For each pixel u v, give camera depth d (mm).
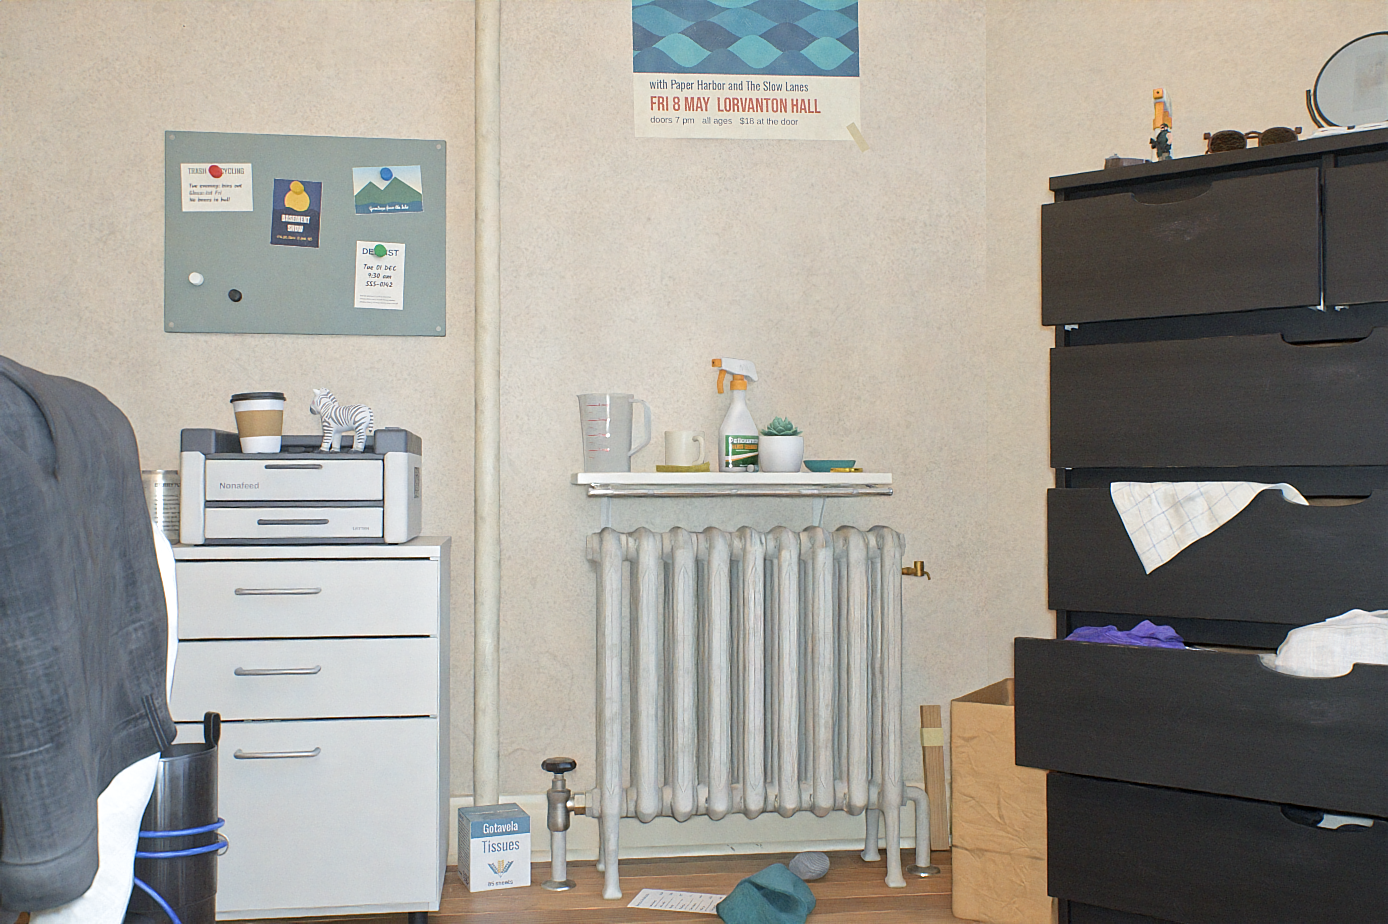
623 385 2621
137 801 1246
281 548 2123
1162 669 1846
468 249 2584
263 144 2524
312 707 2128
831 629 2392
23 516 922
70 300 2486
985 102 2728
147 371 2502
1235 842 1898
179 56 2518
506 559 2585
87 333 2489
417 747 2148
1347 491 1875
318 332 2533
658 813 2408
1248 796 1776
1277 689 1755
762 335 2659
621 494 2267
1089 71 2597
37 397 983
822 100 2681
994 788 2189
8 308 2471
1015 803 2171
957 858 2219
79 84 2493
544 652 2592
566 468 2603
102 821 1226
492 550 2497
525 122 2603
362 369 2554
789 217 2670
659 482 2331
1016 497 2678
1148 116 2526
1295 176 1850
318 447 2460
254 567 2119
